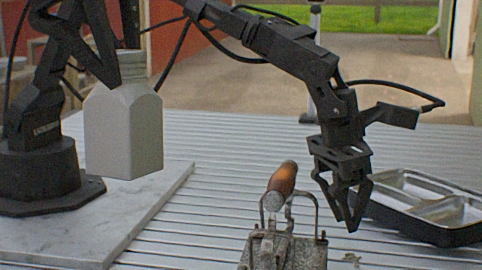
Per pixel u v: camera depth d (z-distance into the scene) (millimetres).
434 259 864
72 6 902
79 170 1038
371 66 7148
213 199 1059
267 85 6161
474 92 4798
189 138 1405
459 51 7461
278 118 1570
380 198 1050
